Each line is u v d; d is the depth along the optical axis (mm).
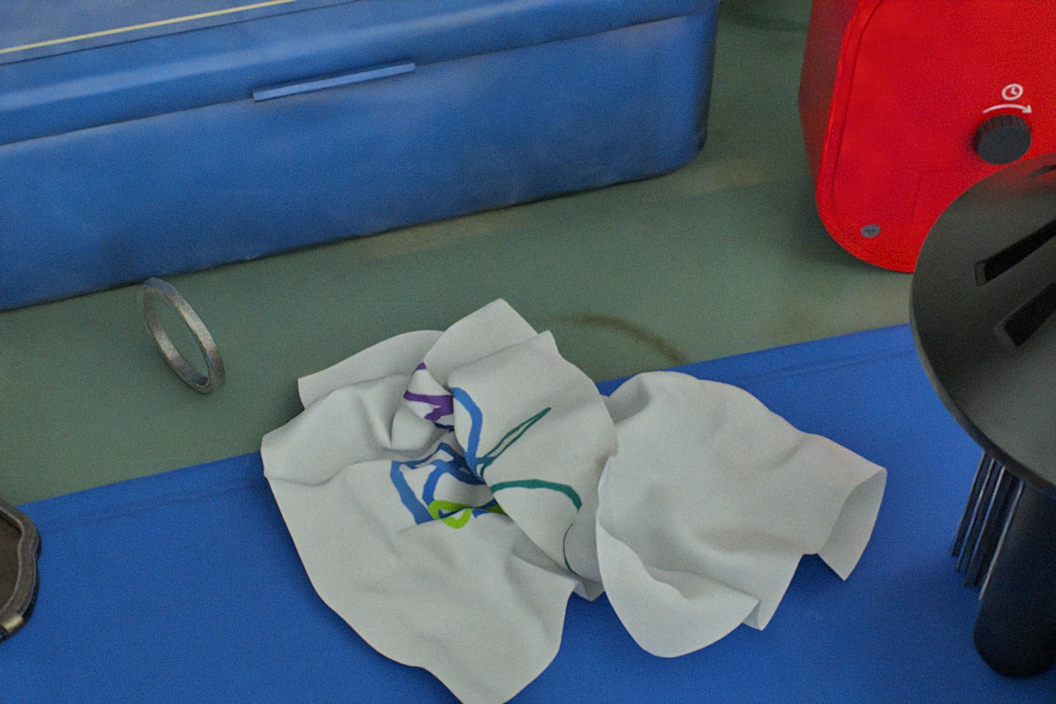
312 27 409
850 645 377
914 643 377
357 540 384
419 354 428
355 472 395
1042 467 252
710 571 376
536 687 370
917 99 407
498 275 454
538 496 375
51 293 441
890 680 371
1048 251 259
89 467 412
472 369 401
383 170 443
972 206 285
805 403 423
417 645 370
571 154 459
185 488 406
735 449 397
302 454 398
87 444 416
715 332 440
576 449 378
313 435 401
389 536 395
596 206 472
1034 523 330
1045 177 276
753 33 522
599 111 450
